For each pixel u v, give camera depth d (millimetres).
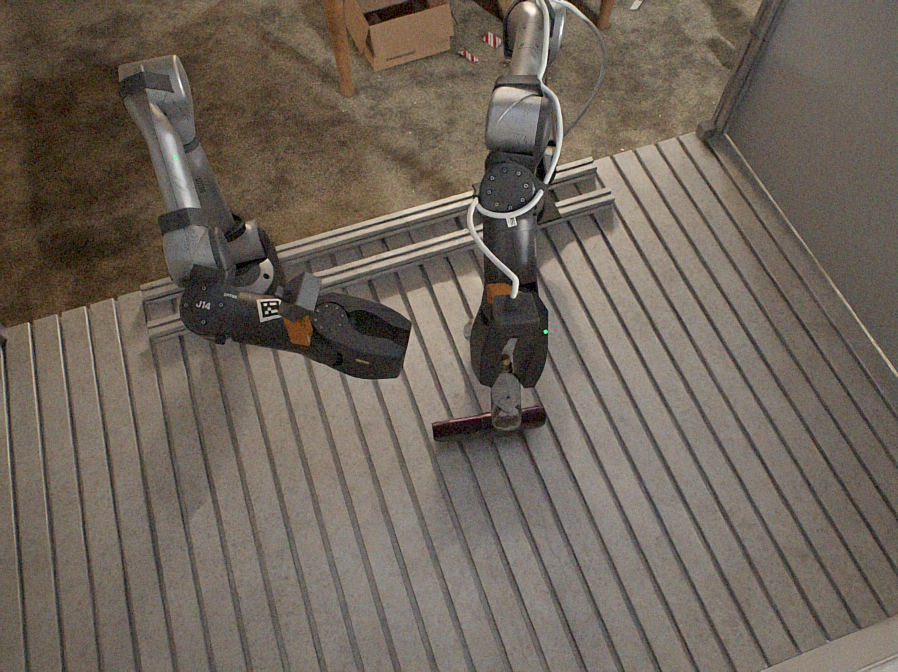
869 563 1115
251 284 1293
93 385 1267
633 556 1123
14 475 1205
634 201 1446
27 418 1239
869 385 1255
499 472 1188
